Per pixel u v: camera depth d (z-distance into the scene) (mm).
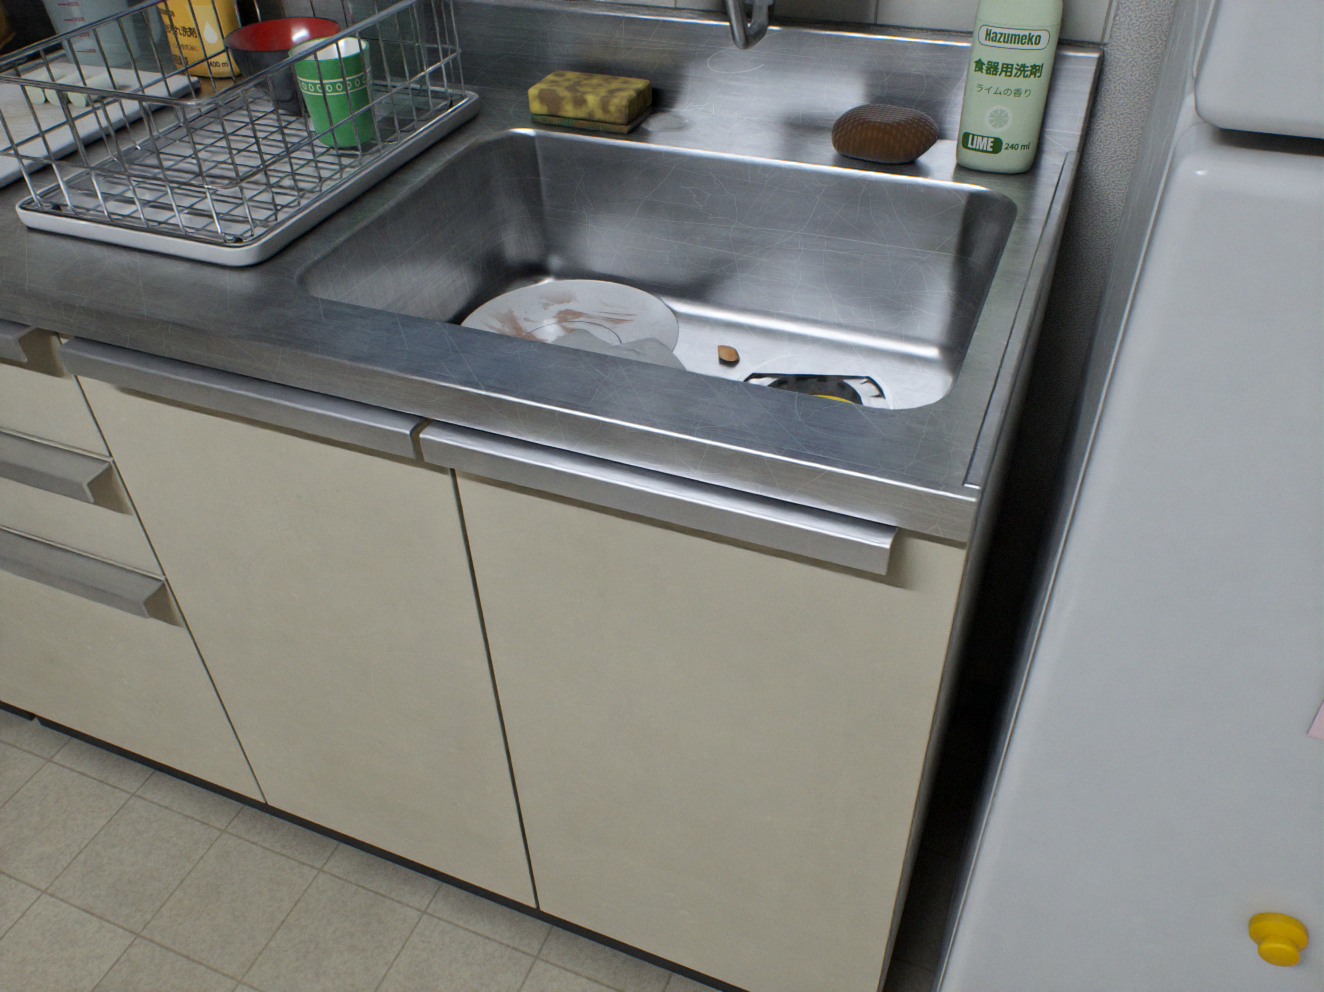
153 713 1283
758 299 1079
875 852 882
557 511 782
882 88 1012
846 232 1003
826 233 1012
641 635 830
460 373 732
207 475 932
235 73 1228
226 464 910
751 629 777
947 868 1311
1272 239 397
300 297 823
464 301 1086
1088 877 654
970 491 610
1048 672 569
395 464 822
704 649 811
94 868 1351
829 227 1007
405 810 1176
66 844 1379
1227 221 399
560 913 1179
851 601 721
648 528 755
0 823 1407
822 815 880
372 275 944
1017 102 909
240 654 1107
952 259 978
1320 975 626
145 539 1040
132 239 887
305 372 764
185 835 1384
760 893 991
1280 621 493
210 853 1362
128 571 1087
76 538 1094
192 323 789
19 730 1526
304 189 971
